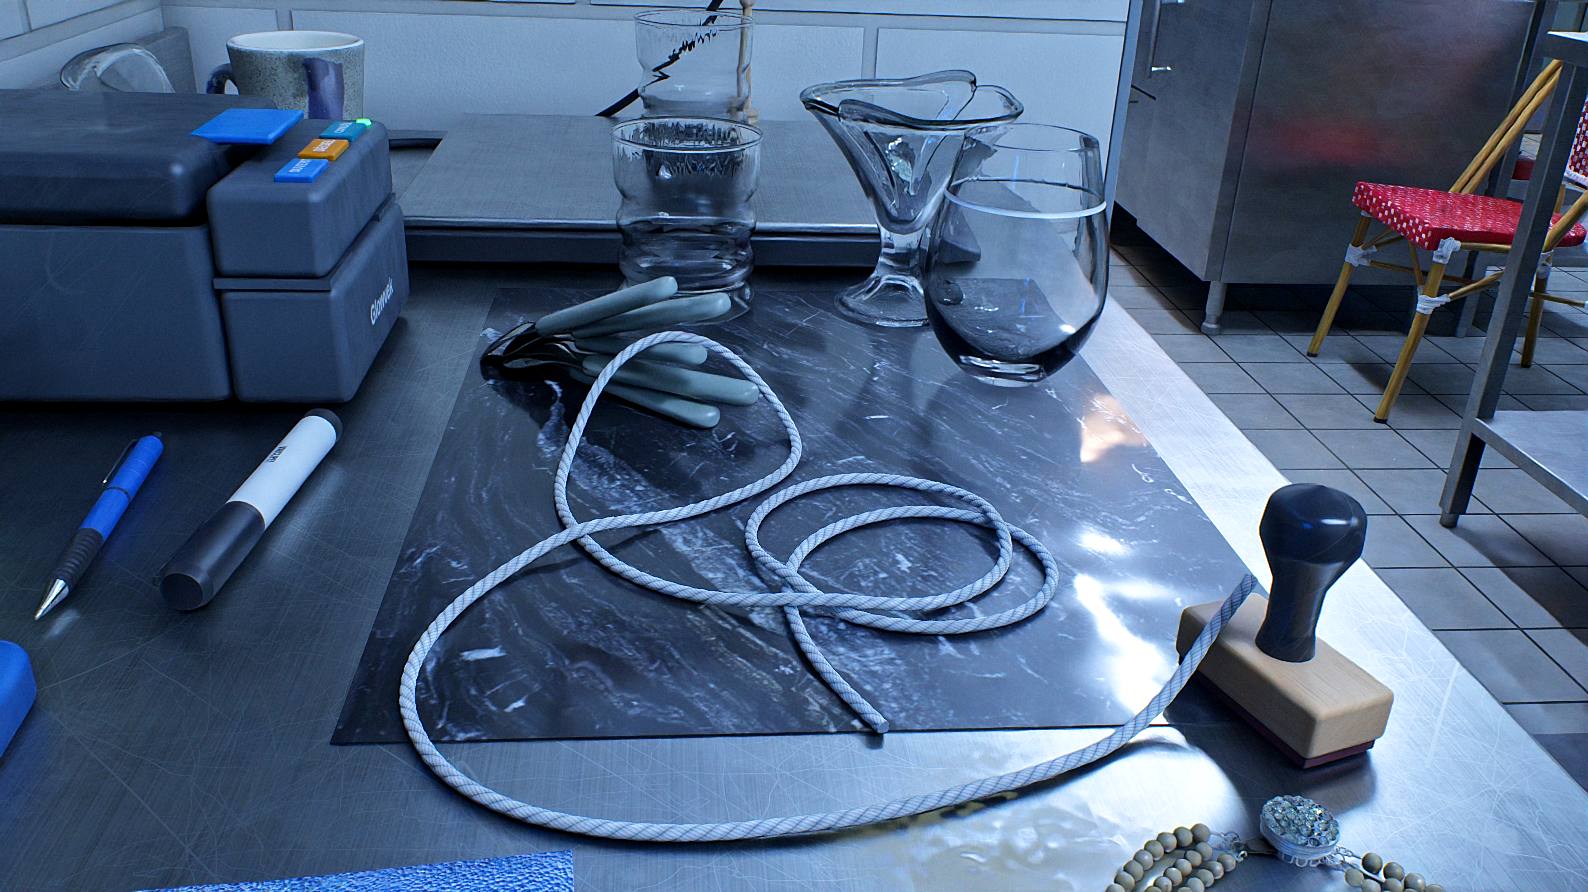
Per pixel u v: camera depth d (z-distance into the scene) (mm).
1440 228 2761
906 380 650
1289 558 379
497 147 940
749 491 526
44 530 483
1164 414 626
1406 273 3374
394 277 670
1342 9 3072
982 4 1147
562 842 346
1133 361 690
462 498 518
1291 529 376
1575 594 2277
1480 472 2719
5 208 534
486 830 349
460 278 768
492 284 761
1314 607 390
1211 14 3280
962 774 378
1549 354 3398
